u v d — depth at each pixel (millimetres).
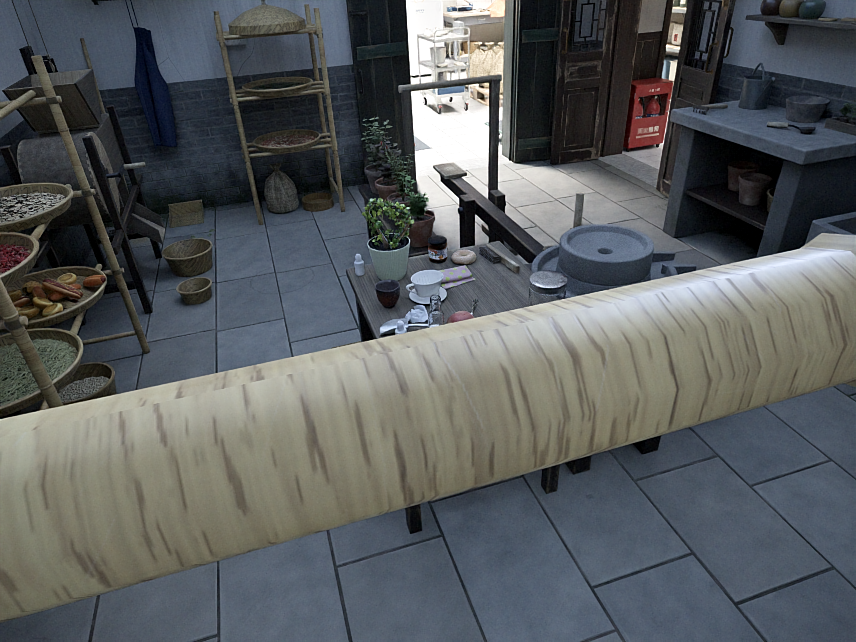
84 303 2274
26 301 2348
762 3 3185
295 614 1709
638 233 1952
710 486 2030
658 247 3639
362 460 81
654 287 103
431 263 2011
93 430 77
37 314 2286
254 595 1768
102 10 3829
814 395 2402
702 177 3560
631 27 4725
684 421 97
